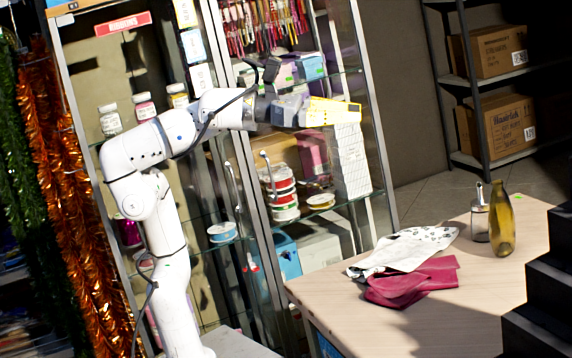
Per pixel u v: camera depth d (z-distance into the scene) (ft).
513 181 14.258
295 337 6.729
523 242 4.753
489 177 14.463
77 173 6.322
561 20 15.608
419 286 4.447
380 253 5.058
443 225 5.413
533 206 5.320
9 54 6.126
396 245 5.124
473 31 14.770
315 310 4.560
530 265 2.983
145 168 4.204
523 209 5.315
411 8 14.819
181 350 4.476
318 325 4.474
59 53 5.431
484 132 14.181
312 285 4.935
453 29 15.287
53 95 6.291
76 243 6.502
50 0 5.686
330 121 3.873
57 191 6.341
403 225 13.418
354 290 4.707
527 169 14.750
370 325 4.196
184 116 4.052
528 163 15.108
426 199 14.481
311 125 3.849
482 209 4.850
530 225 4.995
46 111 6.167
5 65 6.139
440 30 15.176
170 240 4.704
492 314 3.944
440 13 15.090
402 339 3.946
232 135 6.089
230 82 5.983
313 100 4.168
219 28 5.848
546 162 14.881
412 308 4.271
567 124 15.277
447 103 15.620
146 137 4.061
